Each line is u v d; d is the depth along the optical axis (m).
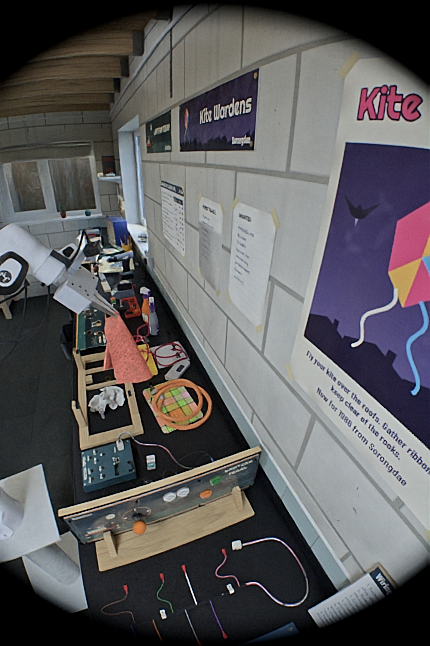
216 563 0.691
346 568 0.553
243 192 0.700
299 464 0.685
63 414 2.213
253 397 0.870
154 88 1.267
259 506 0.830
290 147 0.508
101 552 0.687
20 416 2.162
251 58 0.541
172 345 1.526
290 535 0.754
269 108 0.534
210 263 0.999
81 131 3.229
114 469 0.868
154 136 1.402
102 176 3.172
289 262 0.582
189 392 1.242
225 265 0.885
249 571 0.674
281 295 0.632
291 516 0.750
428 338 0.335
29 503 0.933
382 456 0.432
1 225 3.397
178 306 1.587
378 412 0.430
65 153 3.353
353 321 0.450
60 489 1.683
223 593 0.621
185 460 0.963
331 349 0.510
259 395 0.829
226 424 1.100
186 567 0.680
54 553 1.065
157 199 1.601
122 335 0.878
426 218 0.308
